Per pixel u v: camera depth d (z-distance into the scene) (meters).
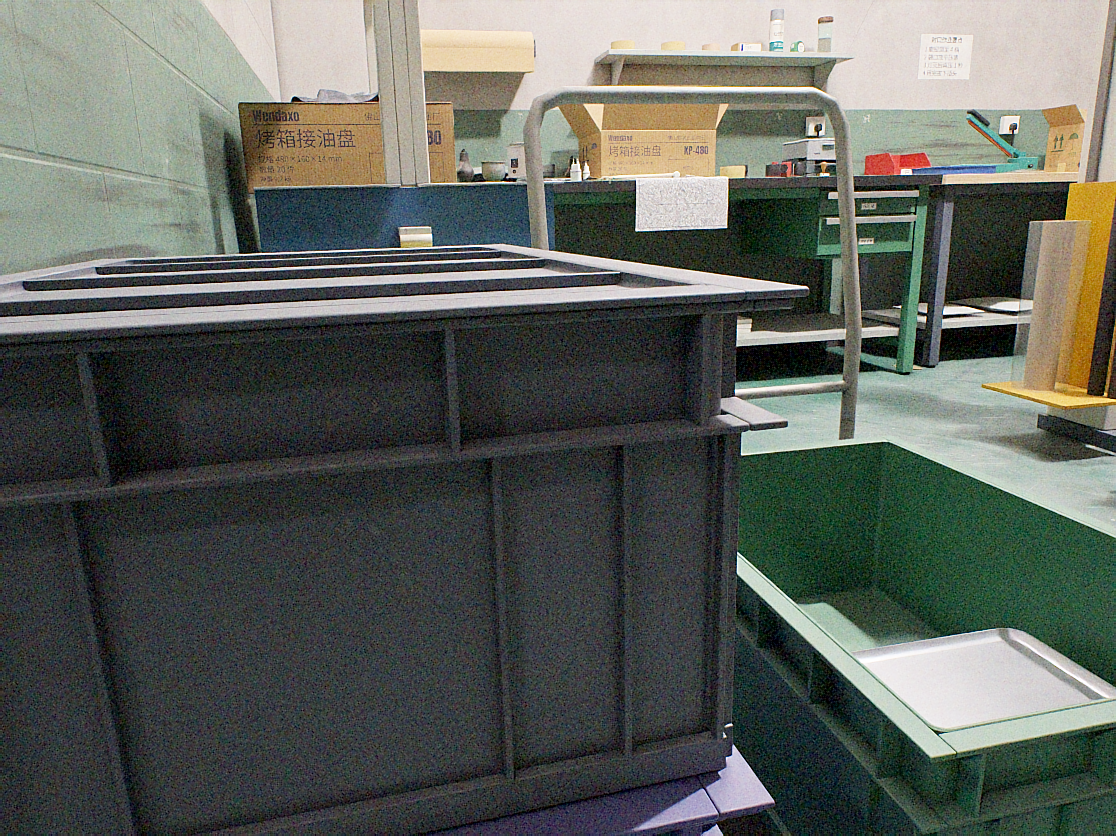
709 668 0.376
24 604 0.288
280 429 0.296
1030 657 0.804
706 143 3.293
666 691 0.370
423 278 0.523
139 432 0.284
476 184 1.628
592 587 0.347
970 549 0.947
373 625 0.325
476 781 0.352
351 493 0.309
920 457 1.022
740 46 3.629
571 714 0.360
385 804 0.340
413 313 0.277
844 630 1.032
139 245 1.090
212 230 1.622
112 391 0.278
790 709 0.664
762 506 1.068
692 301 0.303
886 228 3.316
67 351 0.256
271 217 1.566
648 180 3.001
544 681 0.352
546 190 1.672
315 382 0.296
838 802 0.601
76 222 0.859
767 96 1.209
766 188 3.162
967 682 0.765
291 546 0.308
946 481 0.978
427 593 0.327
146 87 1.198
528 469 0.326
